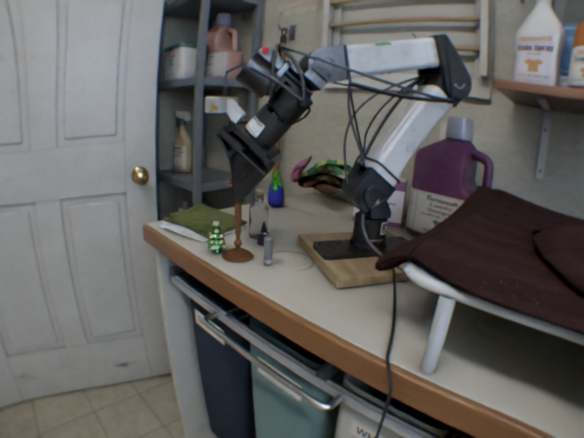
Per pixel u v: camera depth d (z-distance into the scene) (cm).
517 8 65.4
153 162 121.4
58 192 104.8
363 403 47.1
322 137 115.8
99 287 122.2
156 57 110.1
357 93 103.3
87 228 114.4
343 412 53.8
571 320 23.8
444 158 73.0
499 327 44.3
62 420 109.0
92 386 128.7
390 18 85.4
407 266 37.8
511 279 31.0
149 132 117.4
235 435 86.0
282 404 65.6
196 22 141.7
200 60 109.3
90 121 104.9
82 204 111.5
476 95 77.1
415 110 58.6
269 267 61.2
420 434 40.8
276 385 65.4
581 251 34.1
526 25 54.2
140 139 116.3
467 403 30.6
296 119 54.8
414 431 41.5
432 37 54.2
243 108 140.8
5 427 102.7
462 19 72.0
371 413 46.2
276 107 52.8
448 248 38.5
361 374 39.7
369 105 101.4
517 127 73.2
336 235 73.7
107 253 121.0
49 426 105.3
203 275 61.1
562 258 32.9
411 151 60.3
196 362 97.7
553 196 69.8
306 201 108.2
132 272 129.0
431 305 50.8
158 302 137.2
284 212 95.0
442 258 36.1
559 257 33.4
